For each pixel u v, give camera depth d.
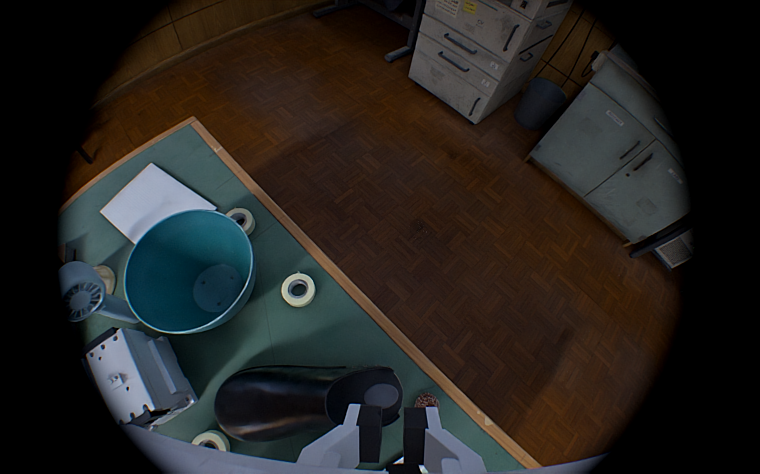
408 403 0.429
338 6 2.223
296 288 0.485
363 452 0.103
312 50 1.982
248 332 0.445
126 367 0.298
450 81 1.660
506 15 1.183
